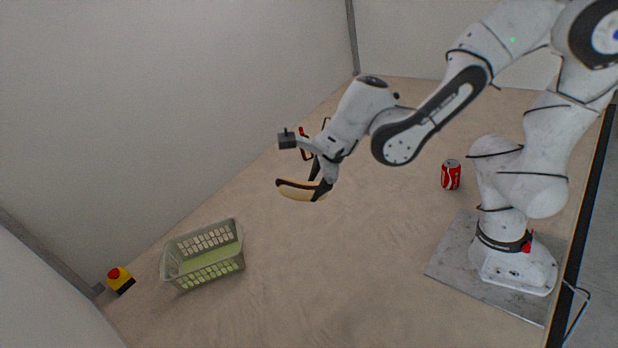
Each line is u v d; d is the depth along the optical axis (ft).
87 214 3.775
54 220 3.536
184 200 4.727
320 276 3.557
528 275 2.905
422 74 6.388
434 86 6.122
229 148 5.112
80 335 2.200
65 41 3.213
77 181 3.609
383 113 2.405
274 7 5.077
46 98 3.214
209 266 3.603
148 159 4.161
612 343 4.679
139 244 4.366
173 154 4.408
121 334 3.541
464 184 4.118
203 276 3.689
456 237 3.527
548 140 2.254
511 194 2.404
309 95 6.263
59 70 3.236
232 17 4.560
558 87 2.196
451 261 3.327
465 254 3.353
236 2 4.547
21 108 3.090
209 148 4.826
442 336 2.844
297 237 4.046
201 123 4.615
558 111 2.193
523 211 2.371
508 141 2.639
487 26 2.038
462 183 4.138
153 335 3.449
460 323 2.892
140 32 3.709
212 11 4.310
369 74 7.109
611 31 1.747
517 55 2.060
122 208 4.068
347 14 6.490
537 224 3.471
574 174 3.867
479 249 3.101
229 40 4.617
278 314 3.326
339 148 2.433
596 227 6.069
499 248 2.901
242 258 3.745
